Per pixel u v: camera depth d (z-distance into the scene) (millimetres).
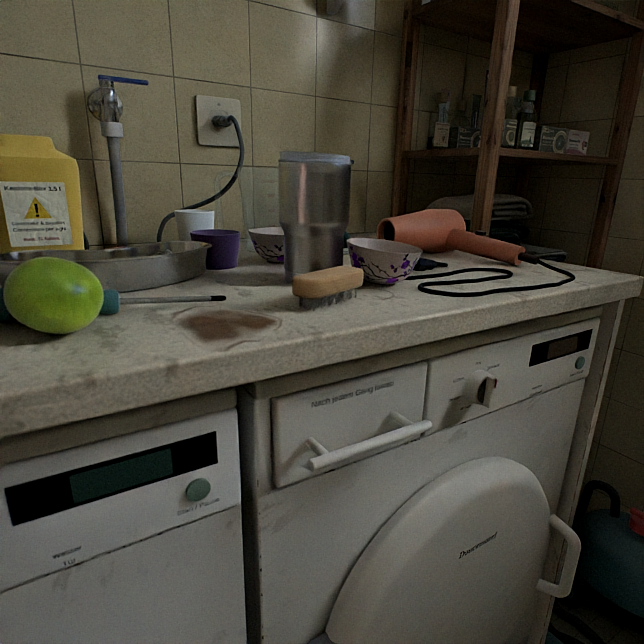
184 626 457
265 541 484
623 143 1160
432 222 812
